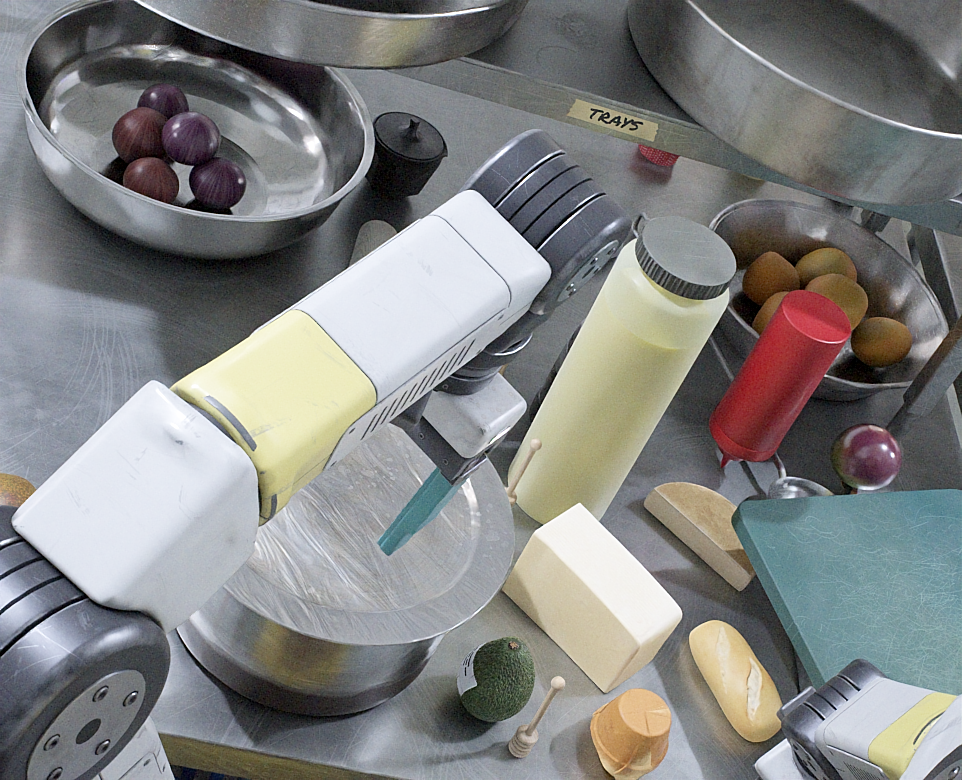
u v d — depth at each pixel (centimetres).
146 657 71.5
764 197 228.7
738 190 227.7
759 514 166.8
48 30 184.6
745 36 177.8
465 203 84.4
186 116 184.6
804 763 115.5
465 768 149.4
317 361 77.0
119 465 72.5
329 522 143.4
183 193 189.7
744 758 160.6
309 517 143.1
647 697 153.5
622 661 157.5
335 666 141.2
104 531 71.2
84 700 69.1
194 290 179.7
